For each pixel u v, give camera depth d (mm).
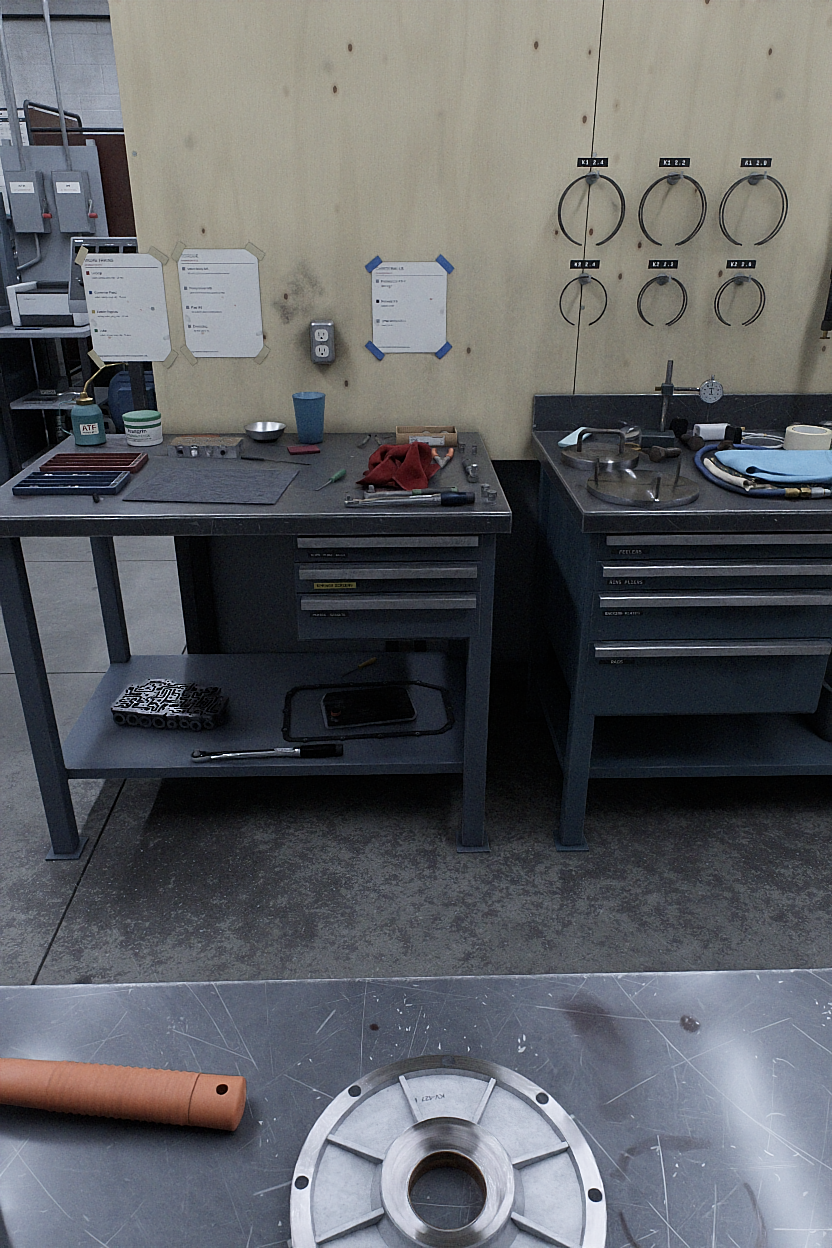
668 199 2195
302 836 2238
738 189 2189
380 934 1938
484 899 2036
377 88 2077
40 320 4613
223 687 2481
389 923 1968
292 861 2153
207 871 2121
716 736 2292
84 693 2892
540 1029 668
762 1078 631
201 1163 574
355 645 2829
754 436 2378
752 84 2095
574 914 1993
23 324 4619
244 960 1871
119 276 2233
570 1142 572
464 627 1934
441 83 2077
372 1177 555
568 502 1944
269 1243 530
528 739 2645
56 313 4602
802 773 2186
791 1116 604
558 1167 561
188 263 2225
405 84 2075
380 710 2333
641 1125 598
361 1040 659
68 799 2135
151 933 1940
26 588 1902
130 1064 640
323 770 2145
